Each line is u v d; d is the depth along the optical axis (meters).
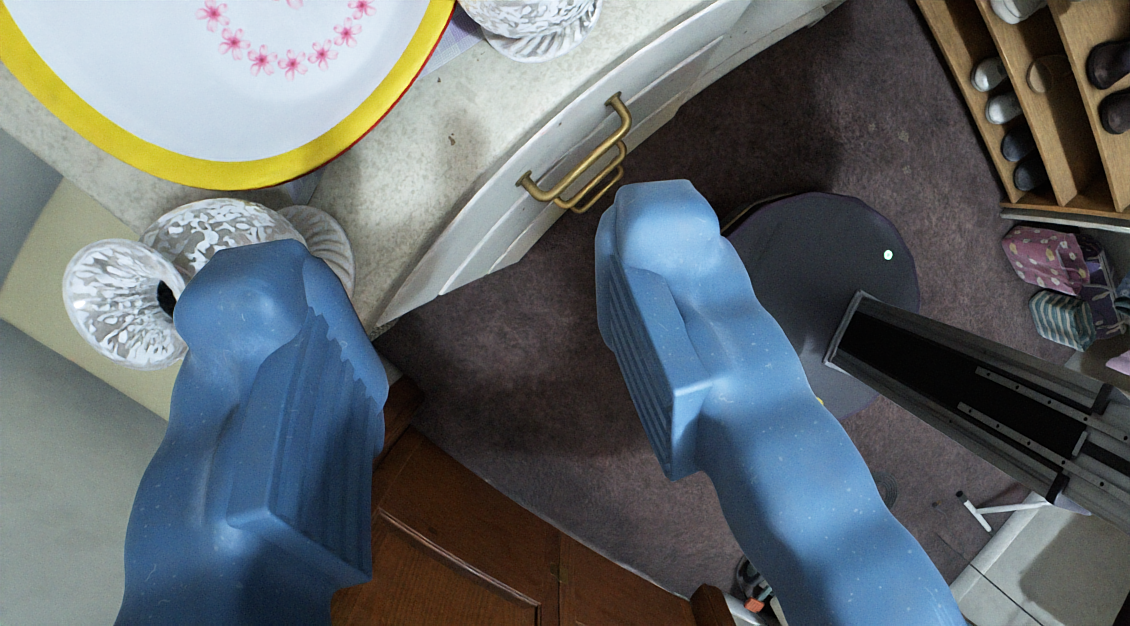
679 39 0.265
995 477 1.996
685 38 0.273
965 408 0.705
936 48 1.083
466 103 0.144
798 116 0.968
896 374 0.841
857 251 0.962
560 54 0.165
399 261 0.152
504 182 0.229
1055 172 1.187
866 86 1.029
